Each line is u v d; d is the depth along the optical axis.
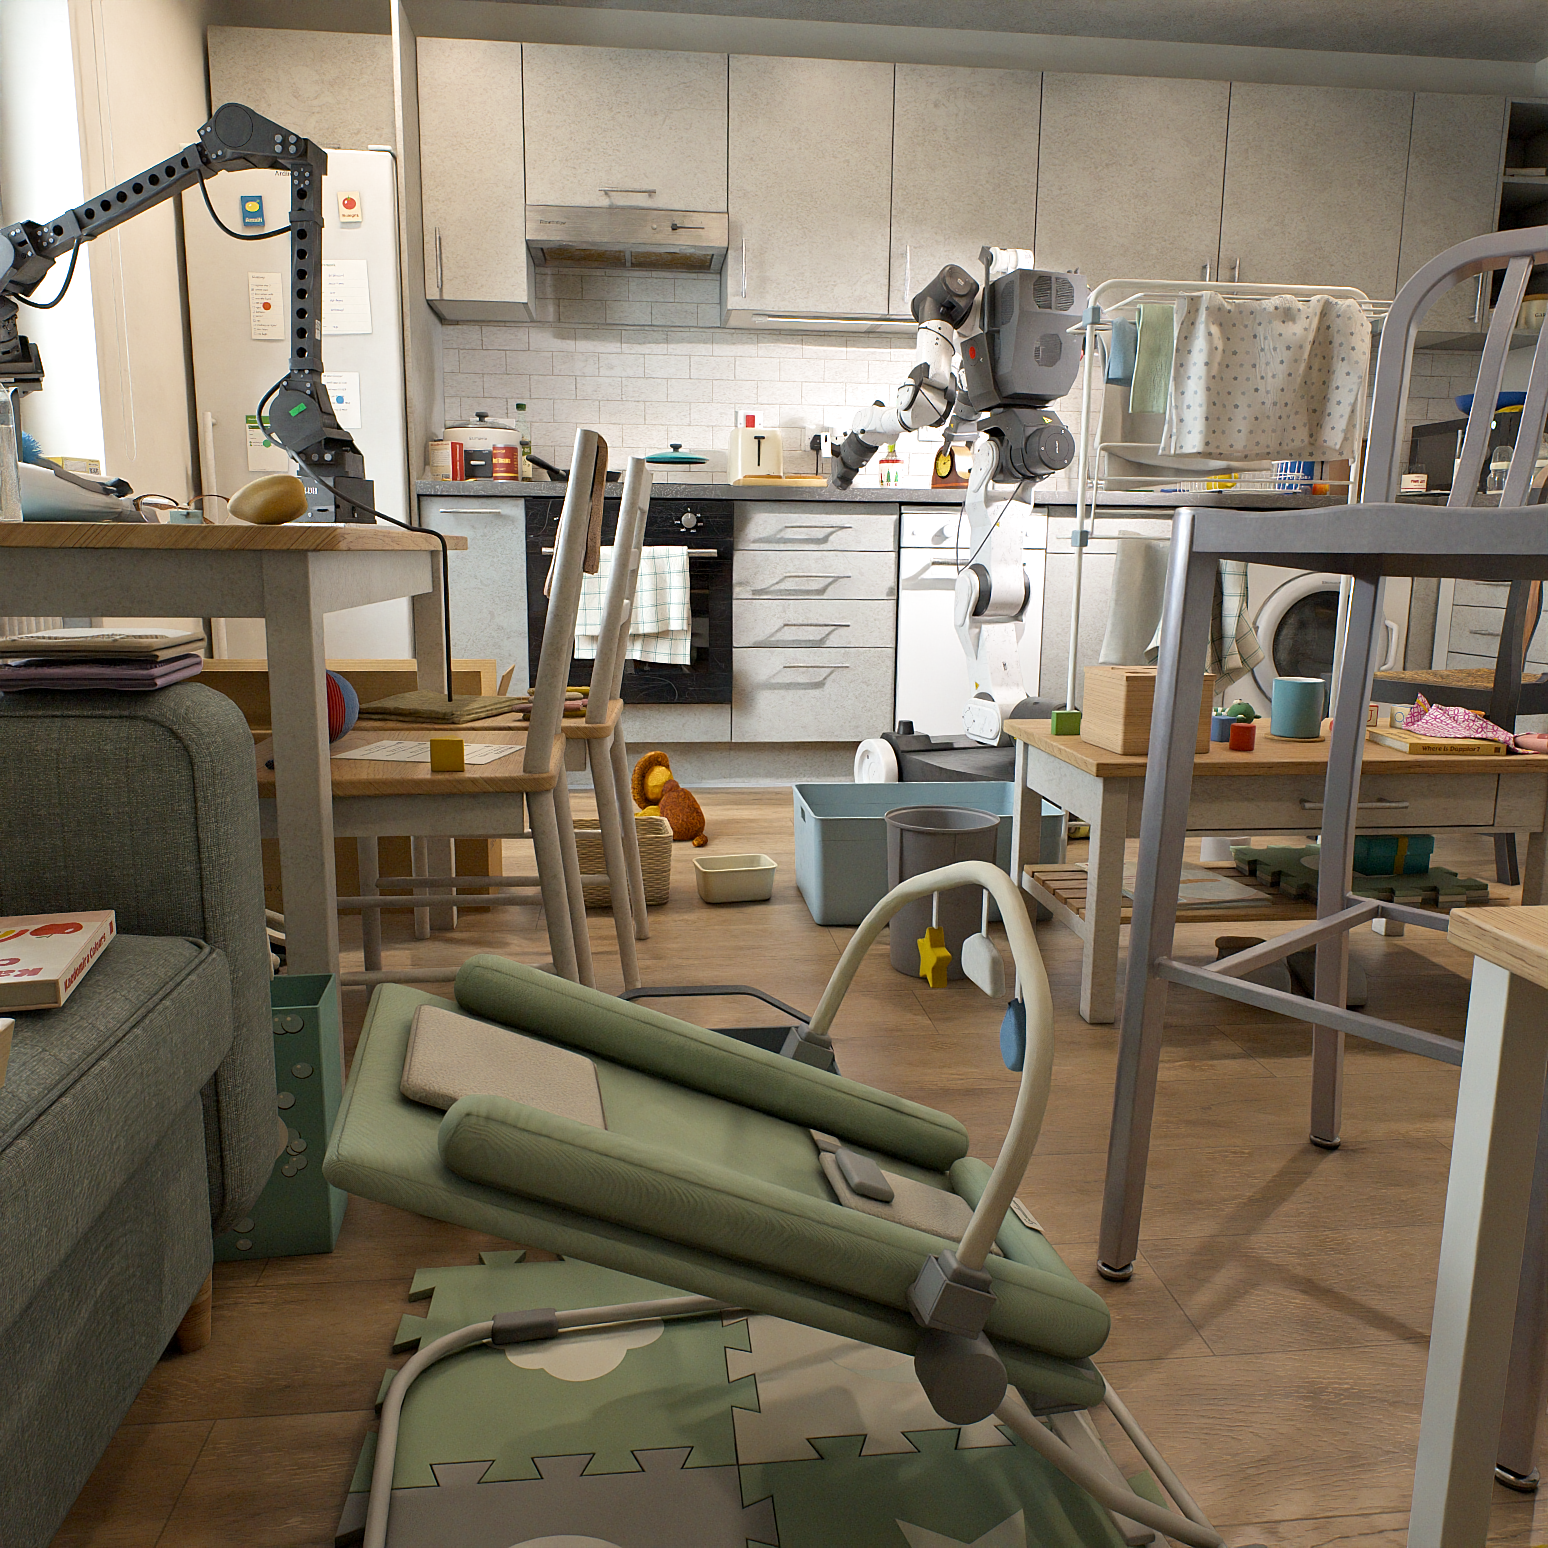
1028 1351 0.834
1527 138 4.223
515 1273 1.225
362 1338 1.138
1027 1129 0.749
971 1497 0.941
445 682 2.273
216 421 3.344
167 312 3.210
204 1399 1.054
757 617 3.667
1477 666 3.674
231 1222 1.056
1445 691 2.848
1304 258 3.906
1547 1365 0.955
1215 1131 1.565
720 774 3.804
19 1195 0.618
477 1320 1.150
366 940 1.941
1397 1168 1.475
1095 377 4.221
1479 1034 0.647
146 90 3.084
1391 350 1.361
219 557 1.330
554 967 1.540
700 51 3.913
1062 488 4.276
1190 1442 1.016
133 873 0.968
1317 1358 1.124
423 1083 0.788
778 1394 1.053
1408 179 3.898
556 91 3.584
